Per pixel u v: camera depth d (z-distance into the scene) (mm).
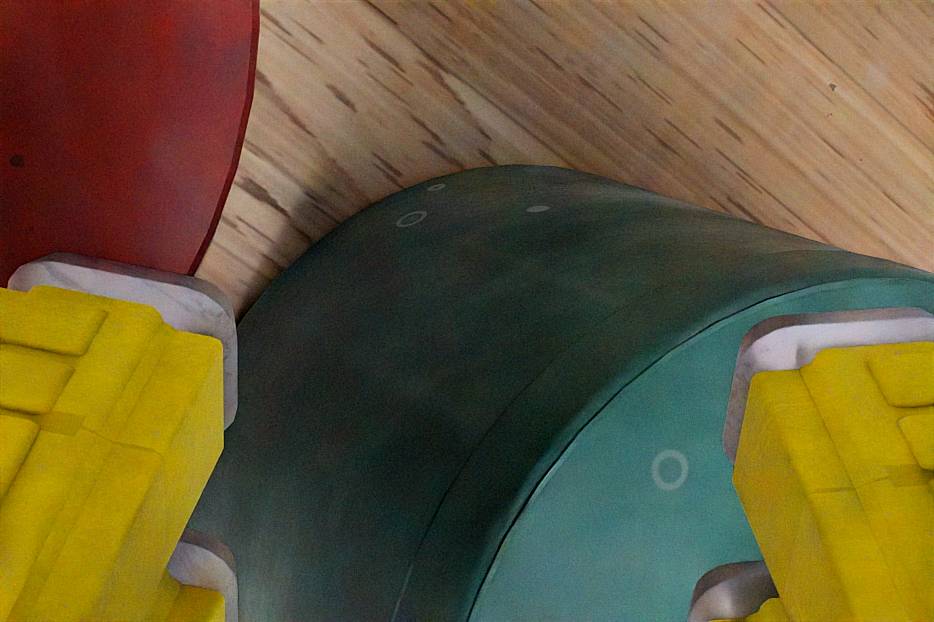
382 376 278
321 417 283
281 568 280
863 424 170
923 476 166
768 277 256
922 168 374
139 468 162
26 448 161
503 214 301
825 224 366
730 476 250
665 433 246
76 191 204
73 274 177
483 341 268
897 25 364
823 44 357
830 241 367
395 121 322
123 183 206
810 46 356
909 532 161
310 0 311
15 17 198
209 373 172
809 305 254
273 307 310
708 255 269
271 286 315
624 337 251
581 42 335
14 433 161
